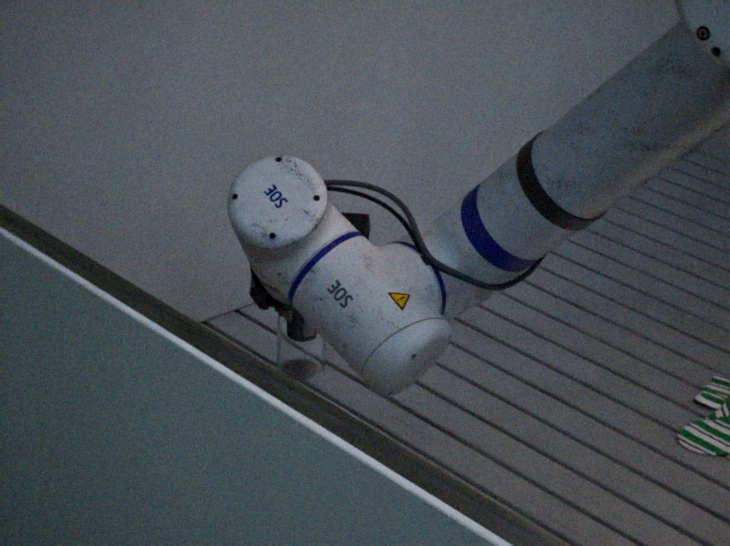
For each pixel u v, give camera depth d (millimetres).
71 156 1866
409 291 1454
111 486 947
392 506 743
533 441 1890
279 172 1456
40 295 951
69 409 962
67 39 1802
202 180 2034
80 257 943
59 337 947
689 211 2609
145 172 1959
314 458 781
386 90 2231
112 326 896
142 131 1932
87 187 1900
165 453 889
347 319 1438
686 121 1312
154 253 2019
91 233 1931
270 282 1544
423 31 2244
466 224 1498
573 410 1966
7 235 966
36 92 1797
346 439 768
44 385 978
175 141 1977
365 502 758
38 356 974
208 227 2072
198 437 858
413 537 737
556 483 1806
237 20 1980
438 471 746
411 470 753
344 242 1465
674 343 2155
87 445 957
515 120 2478
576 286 2307
